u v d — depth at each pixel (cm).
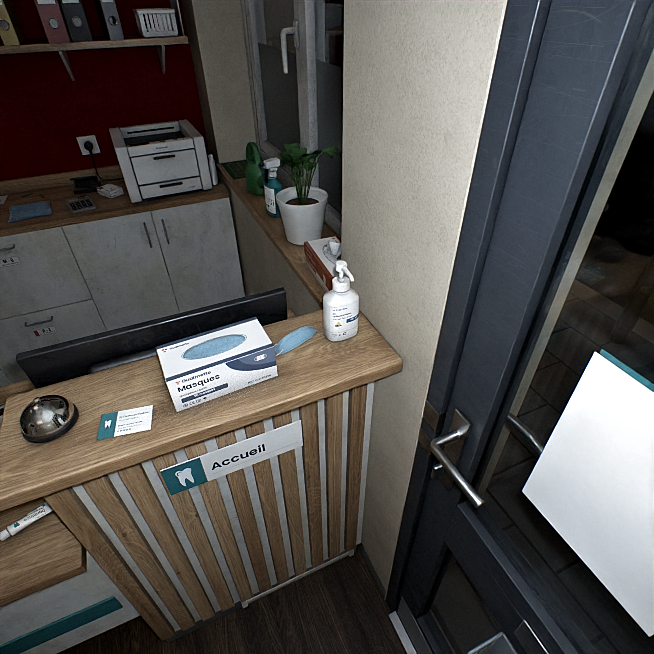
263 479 100.7
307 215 134.3
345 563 155.4
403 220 71.0
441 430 81.6
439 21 51.7
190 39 194.4
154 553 102.2
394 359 83.3
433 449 72.2
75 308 204.0
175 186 193.4
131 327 82.5
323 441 105.3
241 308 89.8
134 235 195.7
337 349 85.8
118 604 108.4
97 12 177.2
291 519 117.4
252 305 90.6
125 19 184.8
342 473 118.3
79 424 71.8
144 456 68.8
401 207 70.5
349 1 68.3
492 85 47.3
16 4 168.7
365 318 93.6
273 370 78.8
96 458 66.6
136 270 205.6
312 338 88.5
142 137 202.8
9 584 83.7
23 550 88.8
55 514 94.8
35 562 86.9
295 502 113.0
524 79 44.1
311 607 144.5
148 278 210.4
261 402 75.1
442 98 54.8
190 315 85.6
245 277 230.2
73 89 191.2
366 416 106.8
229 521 105.3
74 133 200.6
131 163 181.1
